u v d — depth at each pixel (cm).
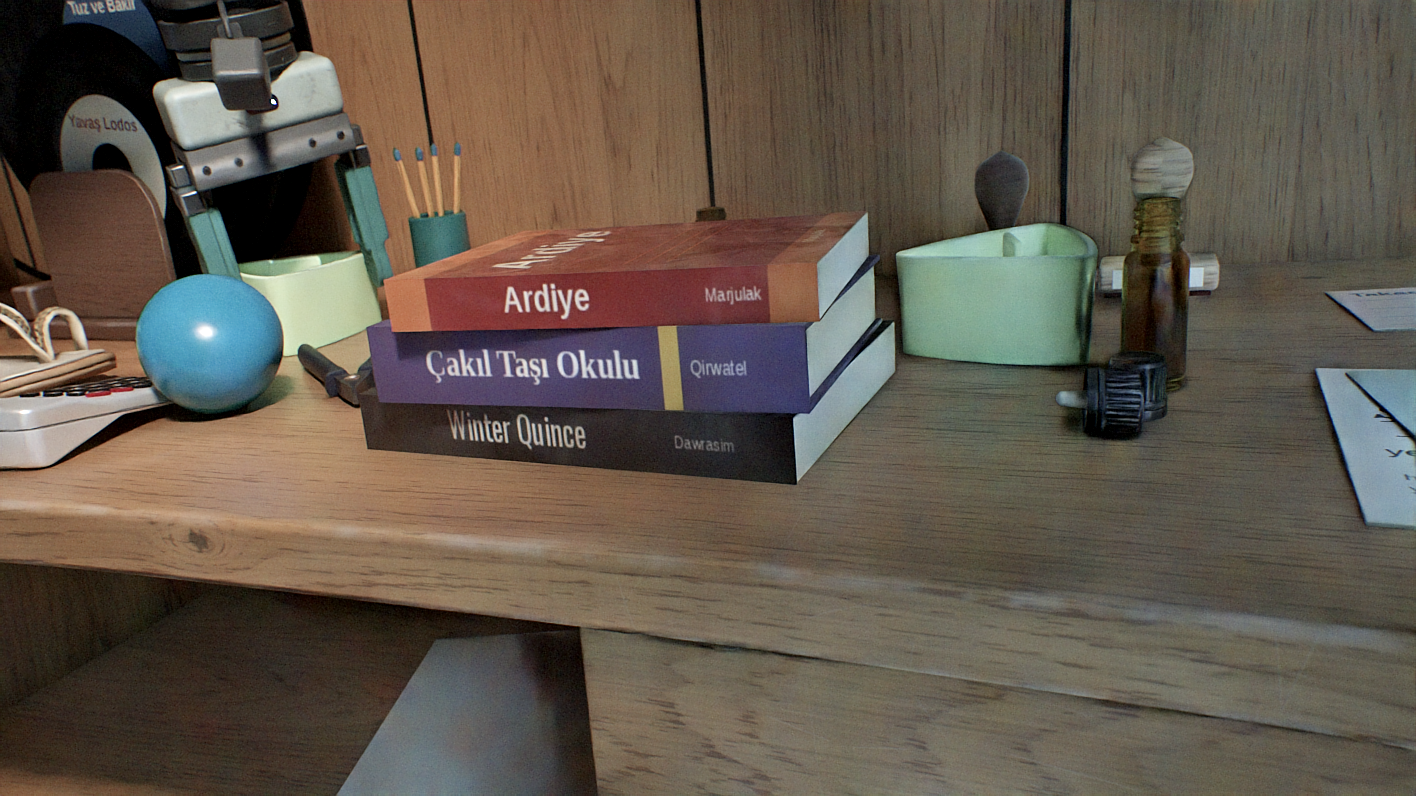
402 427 43.8
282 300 63.3
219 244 61.9
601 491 37.4
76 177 72.9
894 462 37.2
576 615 33.4
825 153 70.2
